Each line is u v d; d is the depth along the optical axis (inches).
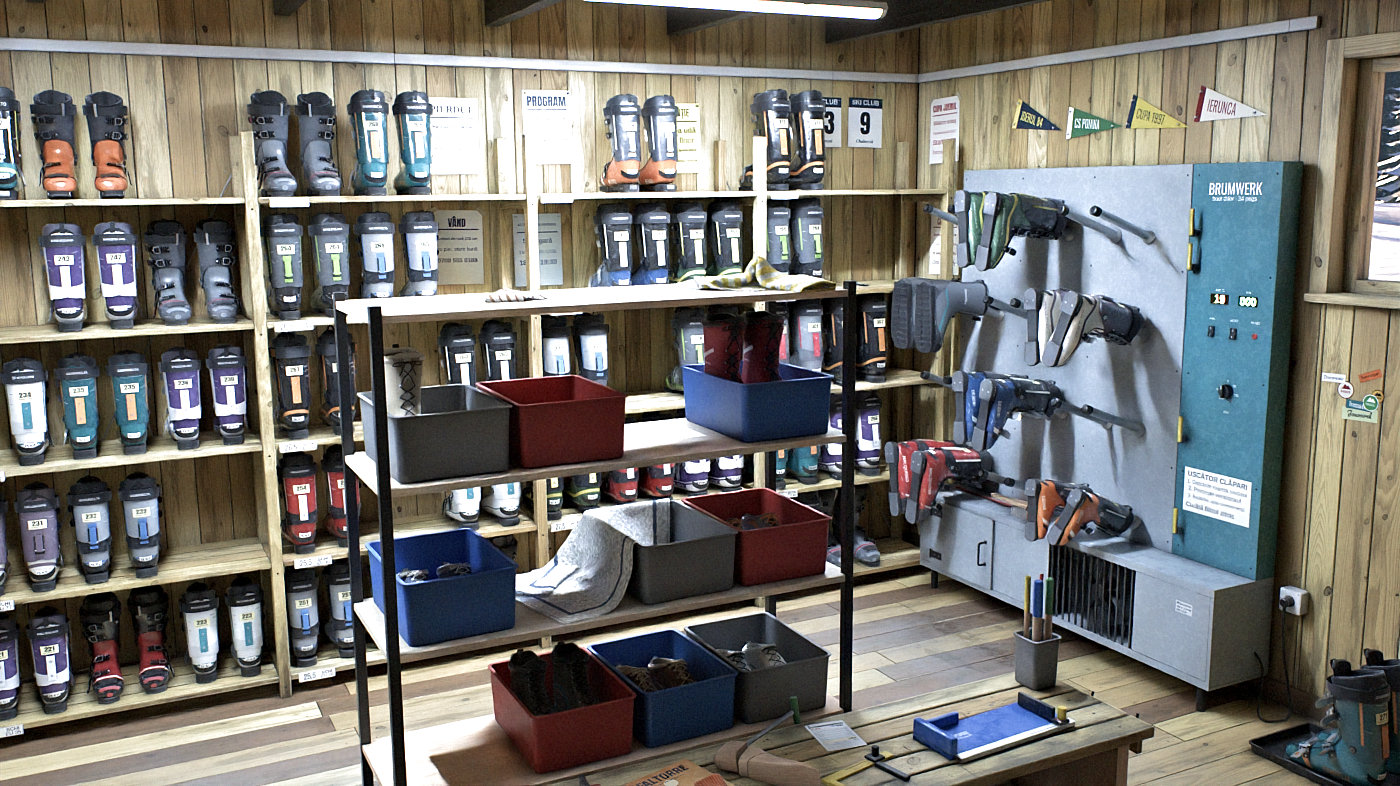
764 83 210.19
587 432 107.90
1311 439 157.63
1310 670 160.37
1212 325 164.23
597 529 120.10
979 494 207.92
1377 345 148.19
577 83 194.81
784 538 119.09
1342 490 154.03
